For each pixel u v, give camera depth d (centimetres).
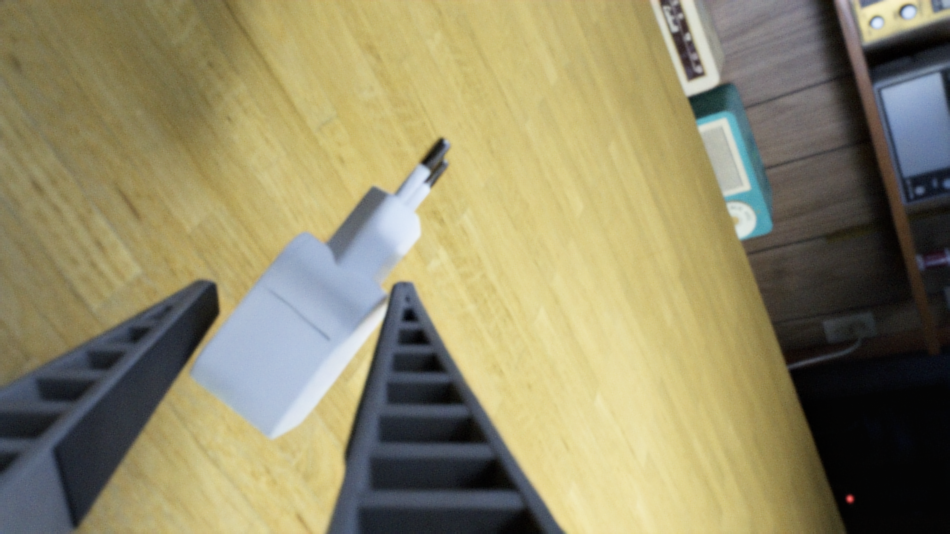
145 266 23.2
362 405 11.9
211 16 28.2
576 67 63.9
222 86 27.8
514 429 40.5
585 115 63.0
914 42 137.7
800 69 147.3
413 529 9.5
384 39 38.4
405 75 39.4
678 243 79.4
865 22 122.4
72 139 22.0
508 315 43.0
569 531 43.2
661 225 75.3
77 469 11.2
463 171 42.4
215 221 26.1
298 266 15.6
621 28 80.1
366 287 15.9
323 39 33.9
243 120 28.4
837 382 321.9
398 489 10.7
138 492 21.3
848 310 171.1
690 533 61.4
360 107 35.2
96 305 21.5
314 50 33.2
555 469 43.5
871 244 161.0
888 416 471.6
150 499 21.5
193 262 24.8
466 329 38.7
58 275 20.7
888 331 170.4
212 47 27.8
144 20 25.4
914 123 127.9
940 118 125.9
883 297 166.5
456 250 39.7
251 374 15.3
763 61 149.0
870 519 375.1
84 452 11.4
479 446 10.8
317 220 30.7
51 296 20.4
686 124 97.1
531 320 45.3
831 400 485.0
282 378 15.3
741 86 153.1
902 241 132.9
